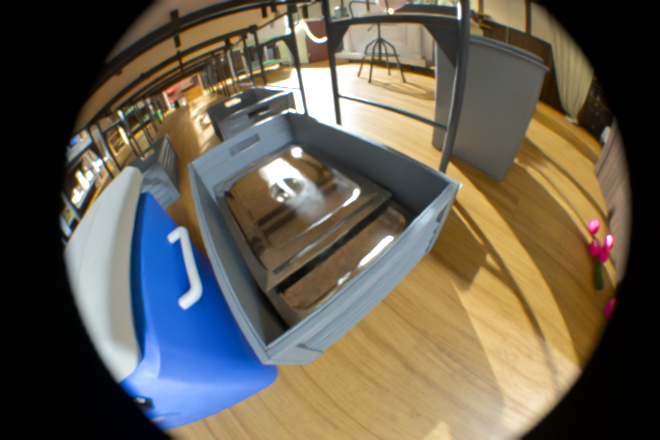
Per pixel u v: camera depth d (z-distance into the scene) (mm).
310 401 267
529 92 338
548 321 274
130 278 113
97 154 460
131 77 412
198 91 3489
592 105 1192
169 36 275
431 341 335
